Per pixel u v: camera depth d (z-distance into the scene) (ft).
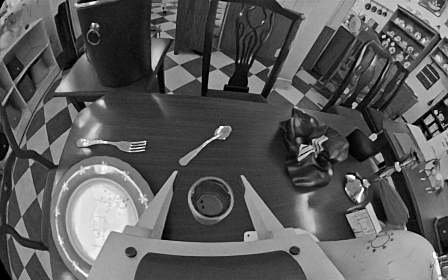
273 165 1.259
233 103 1.475
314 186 1.175
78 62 1.489
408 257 0.196
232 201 0.672
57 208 0.424
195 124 1.218
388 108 9.709
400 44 7.742
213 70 5.458
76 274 0.287
